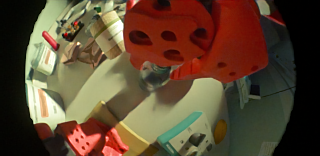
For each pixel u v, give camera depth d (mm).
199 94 191
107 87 139
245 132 224
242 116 414
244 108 478
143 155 103
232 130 380
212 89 210
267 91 235
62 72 93
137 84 158
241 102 392
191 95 184
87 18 156
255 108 305
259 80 505
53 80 68
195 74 64
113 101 136
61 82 87
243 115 411
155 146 127
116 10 200
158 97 163
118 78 150
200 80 204
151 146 116
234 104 722
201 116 133
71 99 95
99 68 142
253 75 776
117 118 123
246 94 357
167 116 157
